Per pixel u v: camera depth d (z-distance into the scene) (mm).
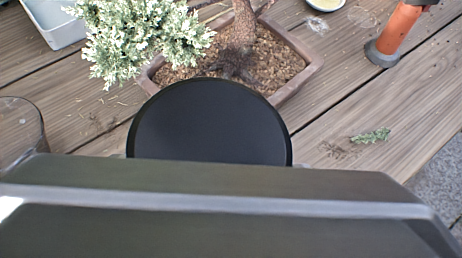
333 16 681
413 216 76
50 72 558
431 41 677
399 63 640
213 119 150
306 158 529
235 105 154
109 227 64
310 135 548
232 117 152
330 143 545
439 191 1488
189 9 320
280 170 94
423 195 1472
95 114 530
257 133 150
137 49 254
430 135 571
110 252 56
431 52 663
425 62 648
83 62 573
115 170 85
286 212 74
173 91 153
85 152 499
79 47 587
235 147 146
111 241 59
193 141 144
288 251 61
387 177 95
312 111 570
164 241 61
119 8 255
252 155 145
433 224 77
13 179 74
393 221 75
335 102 585
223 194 76
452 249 79
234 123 151
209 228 67
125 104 543
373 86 607
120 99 546
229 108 153
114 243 59
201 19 643
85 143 509
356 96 593
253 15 429
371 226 72
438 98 610
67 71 562
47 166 83
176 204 73
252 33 449
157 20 255
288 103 572
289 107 569
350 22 678
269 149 148
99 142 508
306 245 63
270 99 487
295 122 556
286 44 549
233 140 147
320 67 524
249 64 514
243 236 65
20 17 607
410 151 552
